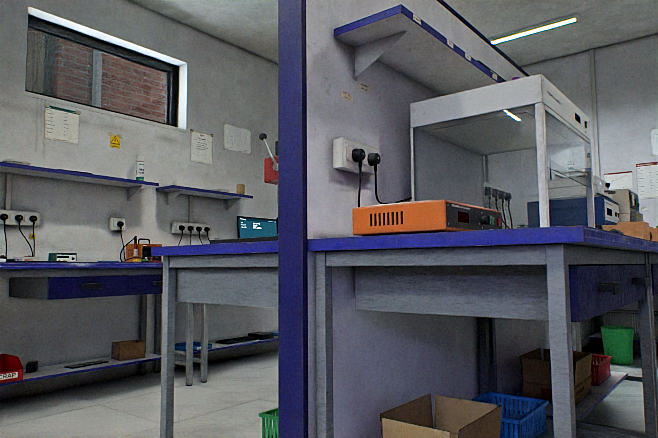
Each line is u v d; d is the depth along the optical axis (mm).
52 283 2606
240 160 4388
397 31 1444
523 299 1103
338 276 1425
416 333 1739
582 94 4580
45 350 3090
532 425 1687
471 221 1231
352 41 1506
